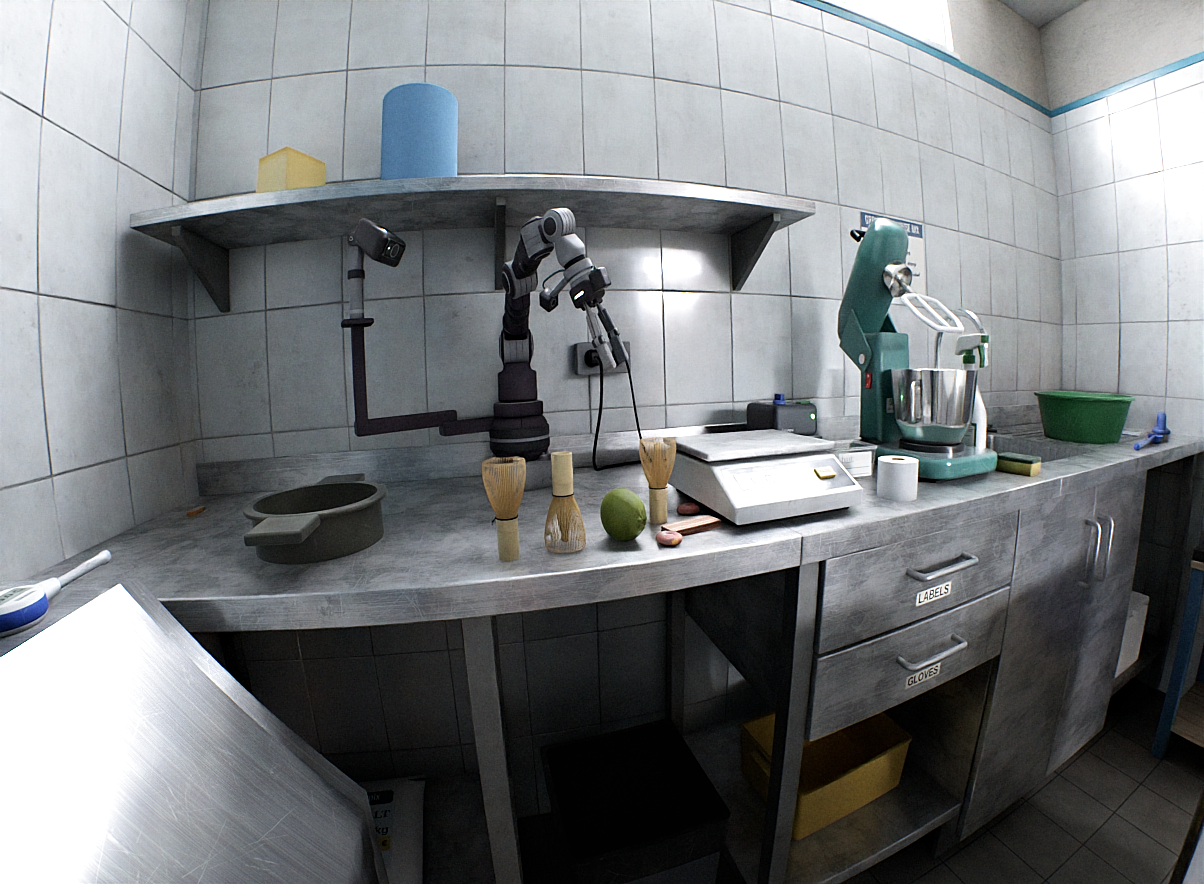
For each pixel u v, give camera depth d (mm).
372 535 697
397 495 1005
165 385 888
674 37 1206
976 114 1507
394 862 804
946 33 1477
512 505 625
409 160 900
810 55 1310
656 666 1368
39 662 267
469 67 1090
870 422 1127
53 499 552
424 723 1221
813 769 1153
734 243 1277
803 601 724
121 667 339
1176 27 1061
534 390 1056
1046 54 1594
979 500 775
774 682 857
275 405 1060
